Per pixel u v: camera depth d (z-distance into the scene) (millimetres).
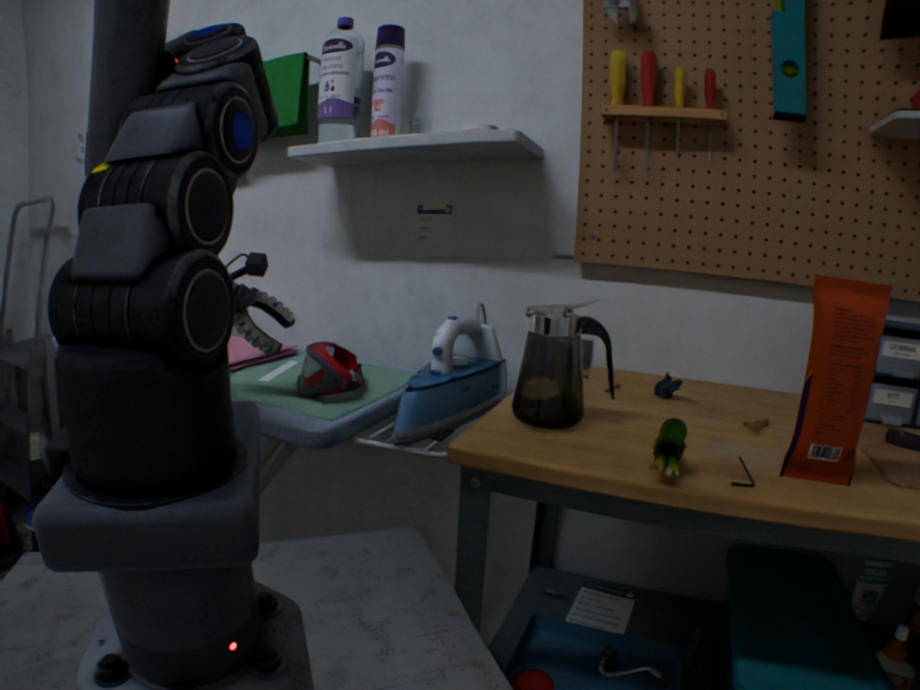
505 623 800
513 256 911
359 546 508
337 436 662
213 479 248
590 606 843
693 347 810
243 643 274
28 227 1716
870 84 589
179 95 242
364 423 720
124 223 215
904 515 341
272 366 935
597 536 940
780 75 603
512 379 955
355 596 428
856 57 589
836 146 632
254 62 279
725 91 689
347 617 399
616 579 938
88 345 223
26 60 1566
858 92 599
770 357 758
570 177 842
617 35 738
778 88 609
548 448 503
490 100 871
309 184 1064
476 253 938
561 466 463
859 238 644
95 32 261
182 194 222
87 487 223
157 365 216
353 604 417
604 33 746
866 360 367
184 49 292
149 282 213
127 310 214
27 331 1781
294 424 651
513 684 654
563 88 815
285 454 972
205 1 1111
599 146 791
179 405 227
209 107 236
